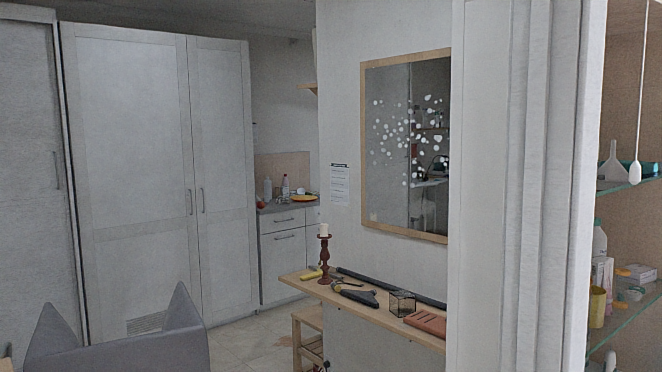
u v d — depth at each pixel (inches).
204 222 136.43
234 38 160.57
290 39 175.51
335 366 97.56
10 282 106.72
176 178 129.77
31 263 109.06
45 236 110.39
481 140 36.02
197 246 135.73
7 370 45.65
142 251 125.60
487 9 34.49
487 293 37.03
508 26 33.38
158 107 124.67
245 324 146.21
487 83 35.12
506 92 34.02
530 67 28.86
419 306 73.33
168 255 130.41
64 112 108.82
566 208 28.52
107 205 118.70
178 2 131.56
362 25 81.08
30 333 110.30
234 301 145.72
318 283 84.56
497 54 34.25
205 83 132.61
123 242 122.15
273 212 151.36
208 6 136.59
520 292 30.96
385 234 82.07
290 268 158.79
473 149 36.65
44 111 107.82
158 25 143.61
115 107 117.69
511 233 31.53
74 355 71.44
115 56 116.55
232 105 138.77
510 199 31.32
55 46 106.39
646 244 49.74
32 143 106.89
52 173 110.07
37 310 110.79
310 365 115.05
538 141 28.96
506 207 31.87
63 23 108.50
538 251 29.75
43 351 72.89
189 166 131.80
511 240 31.58
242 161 142.78
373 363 88.14
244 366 120.81
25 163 106.38
